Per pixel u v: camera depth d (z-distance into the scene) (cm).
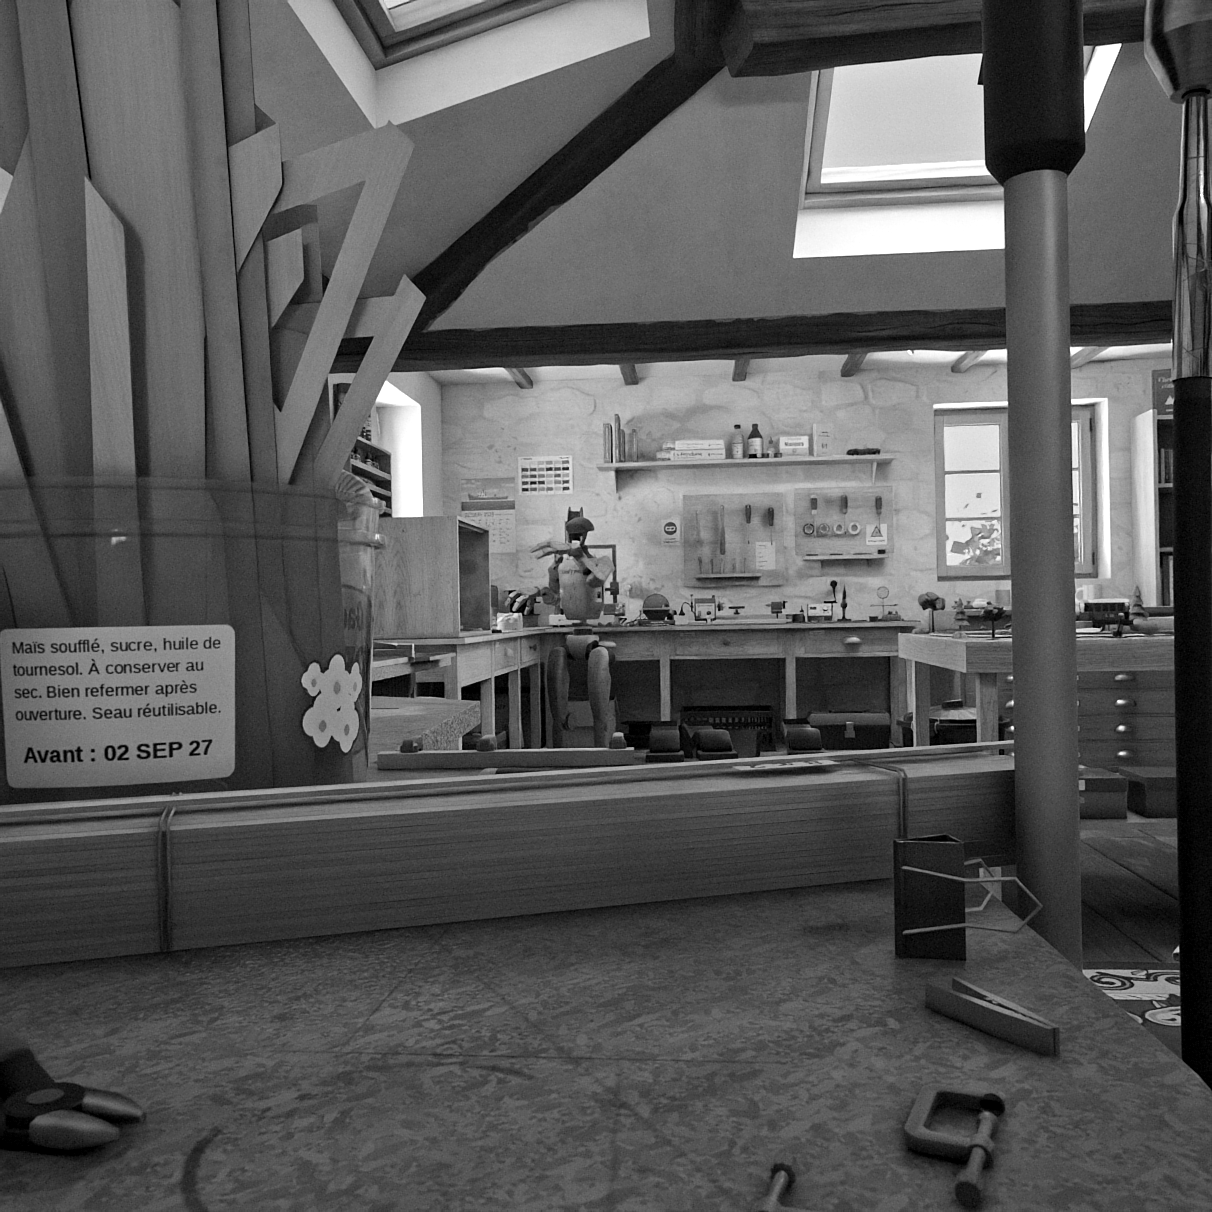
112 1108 20.8
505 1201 18.4
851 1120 21.0
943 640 316.0
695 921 34.6
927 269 369.6
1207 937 36.9
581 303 388.9
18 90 38.3
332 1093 22.6
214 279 41.3
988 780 40.7
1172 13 36.4
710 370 596.0
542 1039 25.3
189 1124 21.4
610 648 554.1
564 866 36.0
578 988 28.6
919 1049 24.3
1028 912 38.4
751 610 605.1
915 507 597.9
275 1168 19.6
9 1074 22.2
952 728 391.8
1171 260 363.9
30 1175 19.5
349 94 264.1
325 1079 23.3
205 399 43.5
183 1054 24.8
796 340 393.2
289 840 33.4
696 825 37.3
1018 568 38.6
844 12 254.9
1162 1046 24.2
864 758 42.9
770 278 375.0
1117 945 284.6
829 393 601.6
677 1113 21.4
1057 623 37.9
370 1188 18.8
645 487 610.1
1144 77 296.2
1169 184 332.3
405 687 248.7
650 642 552.4
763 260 366.5
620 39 279.7
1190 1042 37.2
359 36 268.5
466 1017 26.7
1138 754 518.7
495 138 307.8
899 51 262.9
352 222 42.1
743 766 41.1
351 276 42.9
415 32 278.1
